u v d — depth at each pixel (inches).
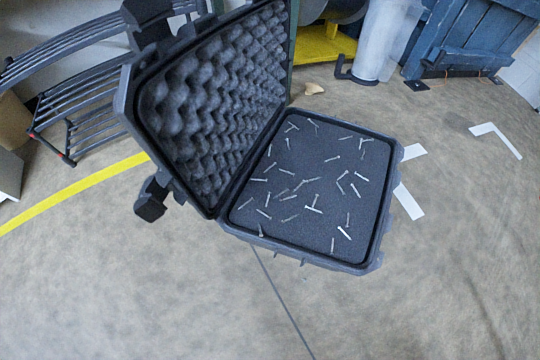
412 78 31.82
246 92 13.61
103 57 28.69
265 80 14.58
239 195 19.04
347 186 18.96
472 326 18.69
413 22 25.19
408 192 24.17
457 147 27.17
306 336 19.07
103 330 18.71
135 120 6.66
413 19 24.75
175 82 7.84
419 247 21.94
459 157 26.50
